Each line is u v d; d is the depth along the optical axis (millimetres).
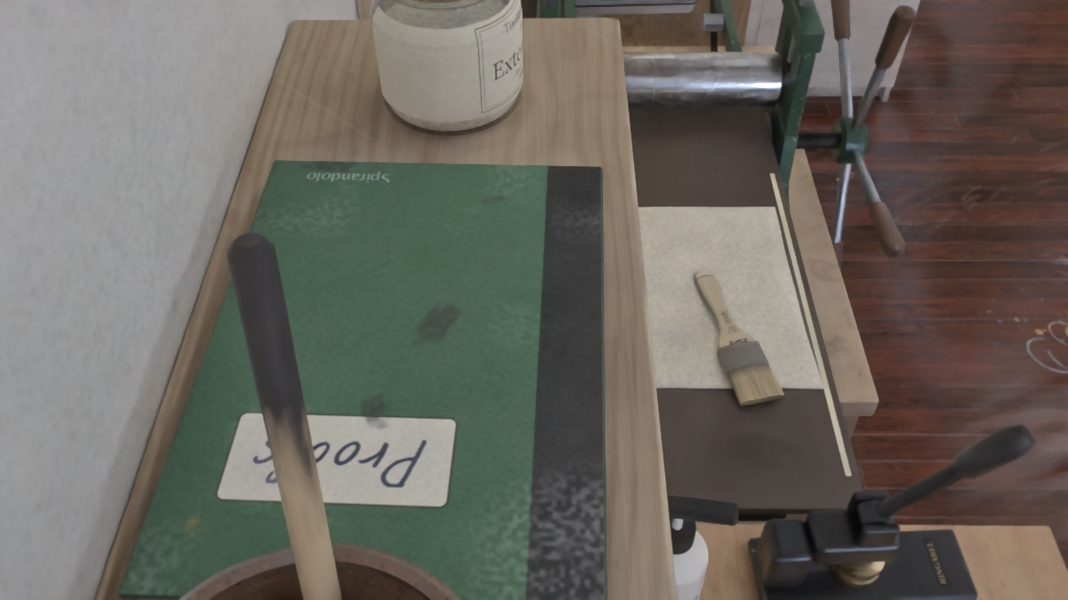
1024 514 1947
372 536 304
